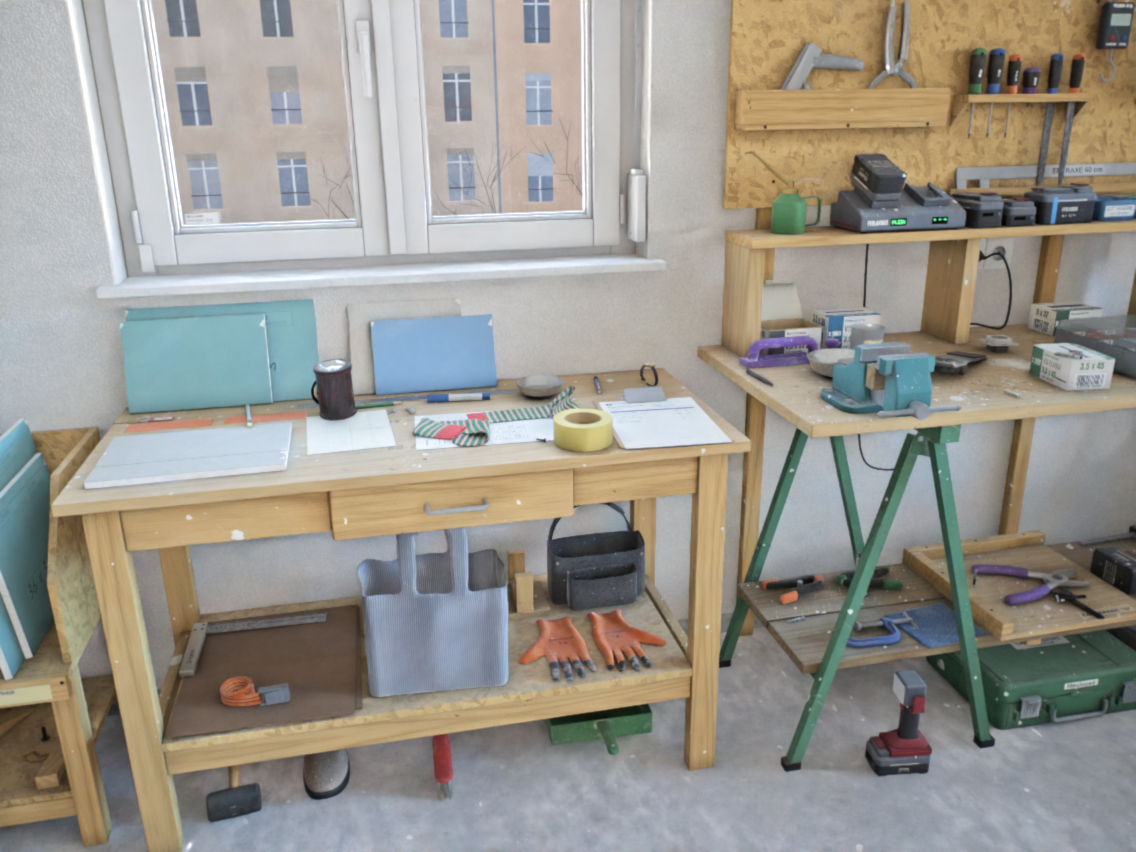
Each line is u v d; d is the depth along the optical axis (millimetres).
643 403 2034
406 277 2083
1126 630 2383
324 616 2199
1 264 1937
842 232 2146
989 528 2723
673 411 1978
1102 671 2211
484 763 2117
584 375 2265
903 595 2315
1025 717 2176
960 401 1833
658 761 2115
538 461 1722
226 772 2099
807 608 2261
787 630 2168
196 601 2205
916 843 1871
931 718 2250
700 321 2320
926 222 2138
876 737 2086
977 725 2123
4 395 2018
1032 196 2245
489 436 1821
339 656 2042
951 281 2259
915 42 2168
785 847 1865
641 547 2250
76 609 1830
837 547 2625
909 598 2300
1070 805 1966
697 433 1842
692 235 2246
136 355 2006
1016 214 2191
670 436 1828
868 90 2118
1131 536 2585
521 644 2094
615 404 2029
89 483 1617
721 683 2398
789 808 1969
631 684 1974
